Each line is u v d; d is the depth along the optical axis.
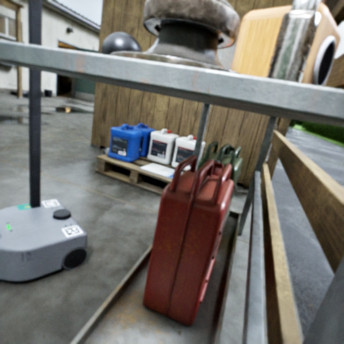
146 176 1.977
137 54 0.181
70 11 8.026
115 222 1.319
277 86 0.121
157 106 2.434
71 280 0.879
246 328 0.343
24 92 7.244
